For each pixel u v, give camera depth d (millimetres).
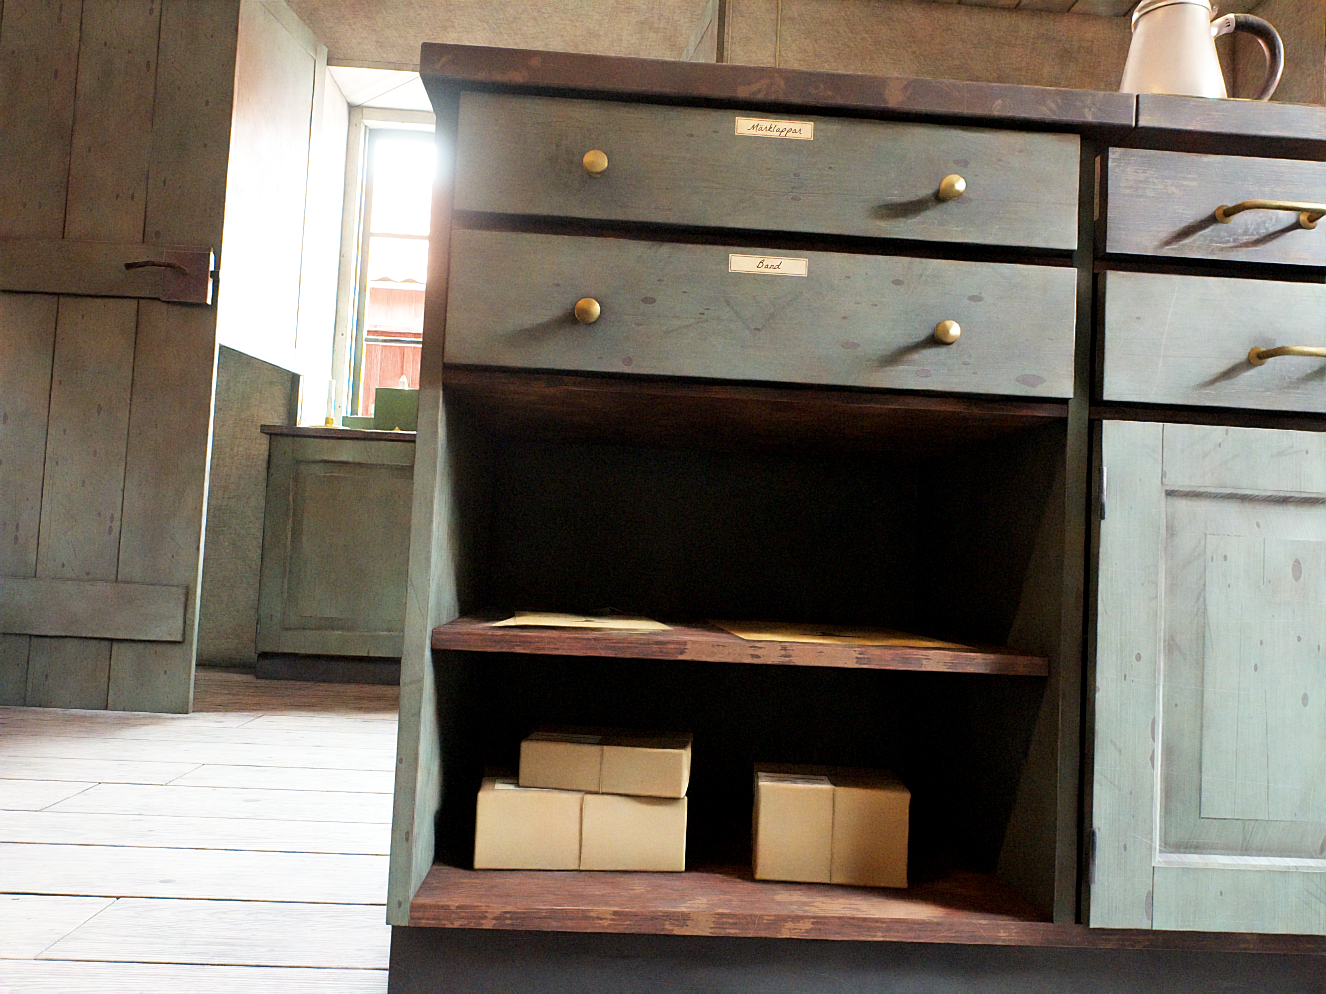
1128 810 972
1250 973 1020
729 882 1057
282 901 1229
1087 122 993
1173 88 1124
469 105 975
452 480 1072
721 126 986
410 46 3559
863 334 983
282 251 3232
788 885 1057
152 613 2387
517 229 991
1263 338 1003
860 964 1001
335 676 3150
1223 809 978
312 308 3516
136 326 2441
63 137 2461
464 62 964
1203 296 1002
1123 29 3696
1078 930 983
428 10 3569
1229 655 986
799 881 1065
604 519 1470
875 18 3650
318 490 3128
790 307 980
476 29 3574
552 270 970
